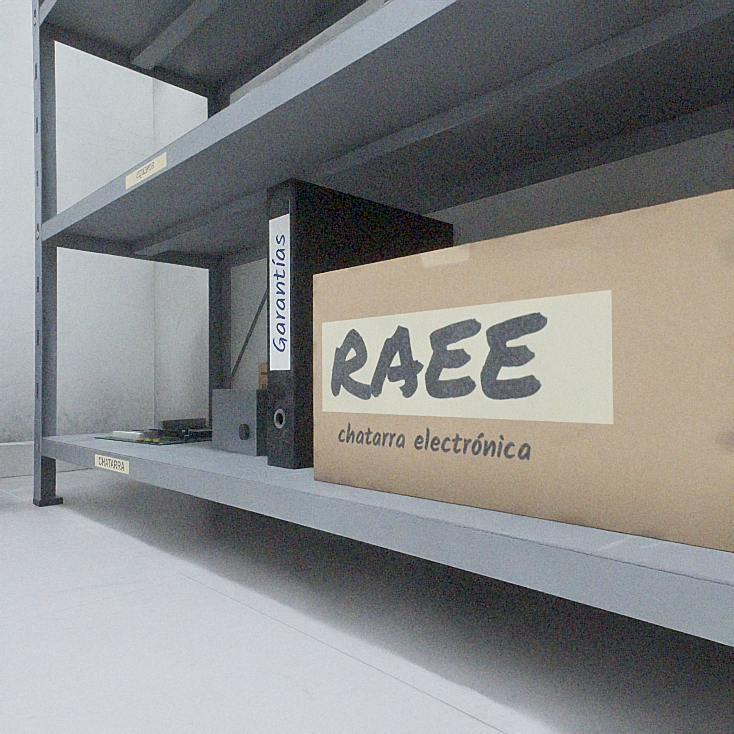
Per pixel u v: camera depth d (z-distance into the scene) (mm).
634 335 367
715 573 296
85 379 1528
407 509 441
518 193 823
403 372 497
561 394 399
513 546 367
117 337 1585
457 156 749
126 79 1619
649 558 319
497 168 792
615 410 375
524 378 419
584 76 521
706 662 463
